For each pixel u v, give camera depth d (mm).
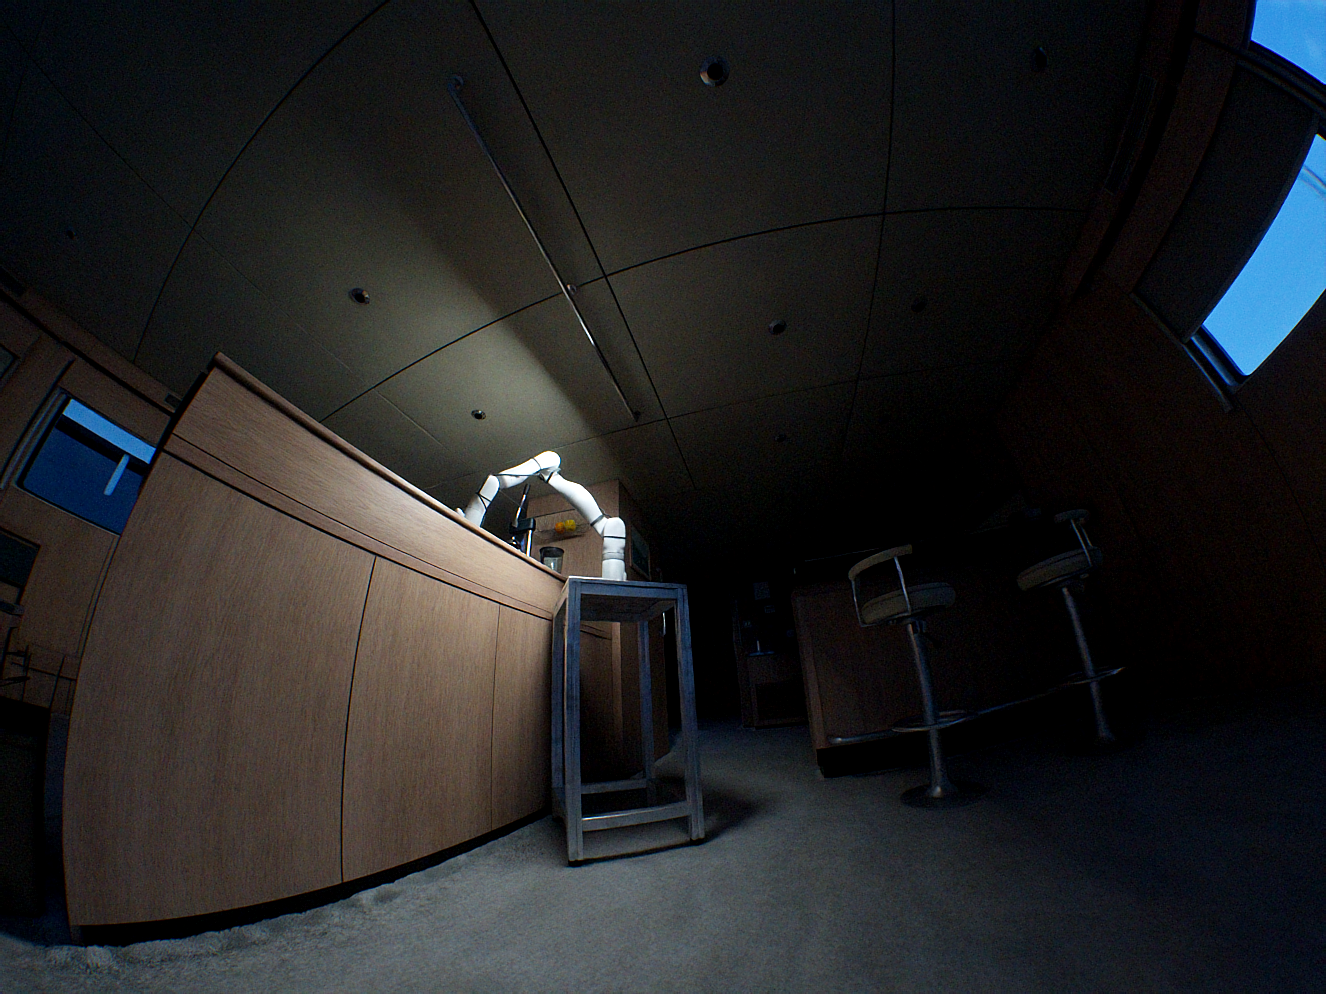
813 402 1923
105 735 188
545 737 1284
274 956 231
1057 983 146
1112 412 1013
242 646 438
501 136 757
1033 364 1456
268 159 581
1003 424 1855
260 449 517
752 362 1669
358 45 416
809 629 1696
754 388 1829
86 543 771
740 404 1939
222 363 428
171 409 1207
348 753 582
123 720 220
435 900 535
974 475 2168
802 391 1847
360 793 574
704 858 815
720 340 1550
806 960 371
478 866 728
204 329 1001
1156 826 277
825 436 2204
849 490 2855
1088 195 669
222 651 402
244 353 1193
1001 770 924
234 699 400
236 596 445
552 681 1347
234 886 272
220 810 312
